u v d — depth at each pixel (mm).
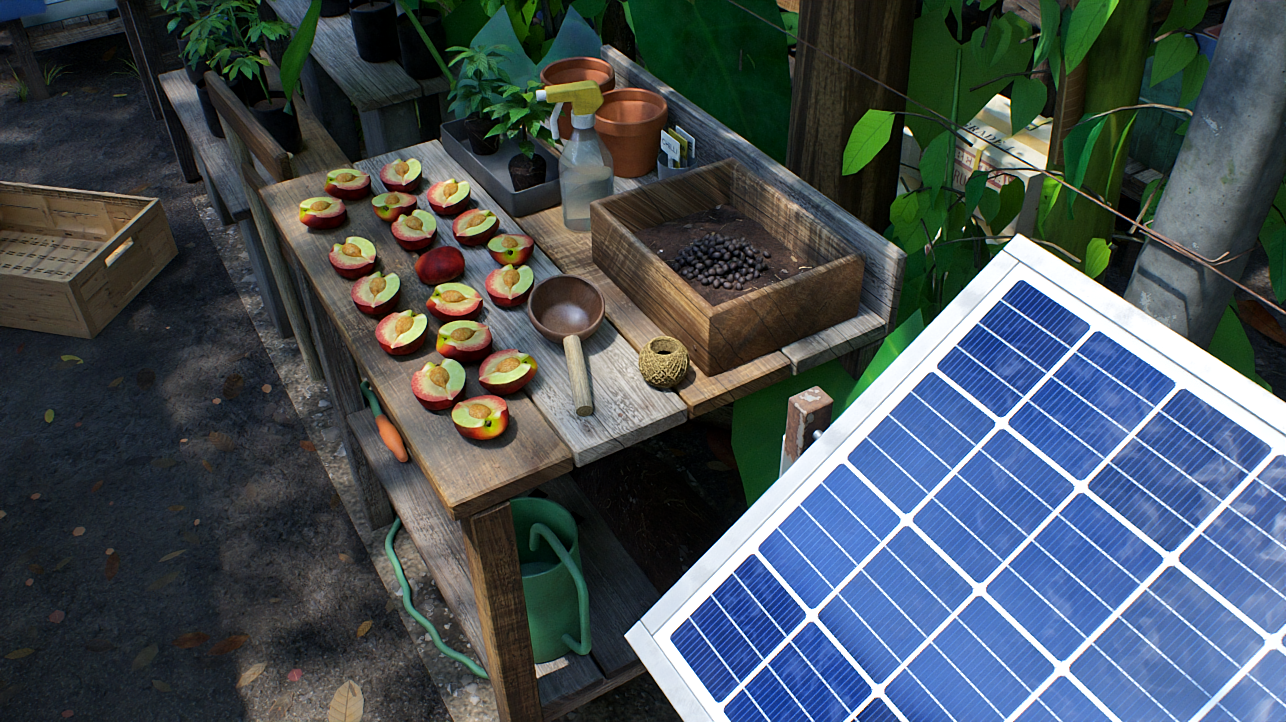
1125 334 988
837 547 1042
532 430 1224
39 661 1886
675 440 2321
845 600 1013
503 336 1361
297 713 1805
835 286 1325
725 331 1260
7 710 1807
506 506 1180
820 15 1612
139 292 2775
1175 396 939
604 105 1678
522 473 1171
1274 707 795
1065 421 981
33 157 3366
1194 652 840
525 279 1402
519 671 1373
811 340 1348
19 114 3611
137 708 1812
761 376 1300
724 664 1048
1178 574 872
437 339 1312
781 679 1011
